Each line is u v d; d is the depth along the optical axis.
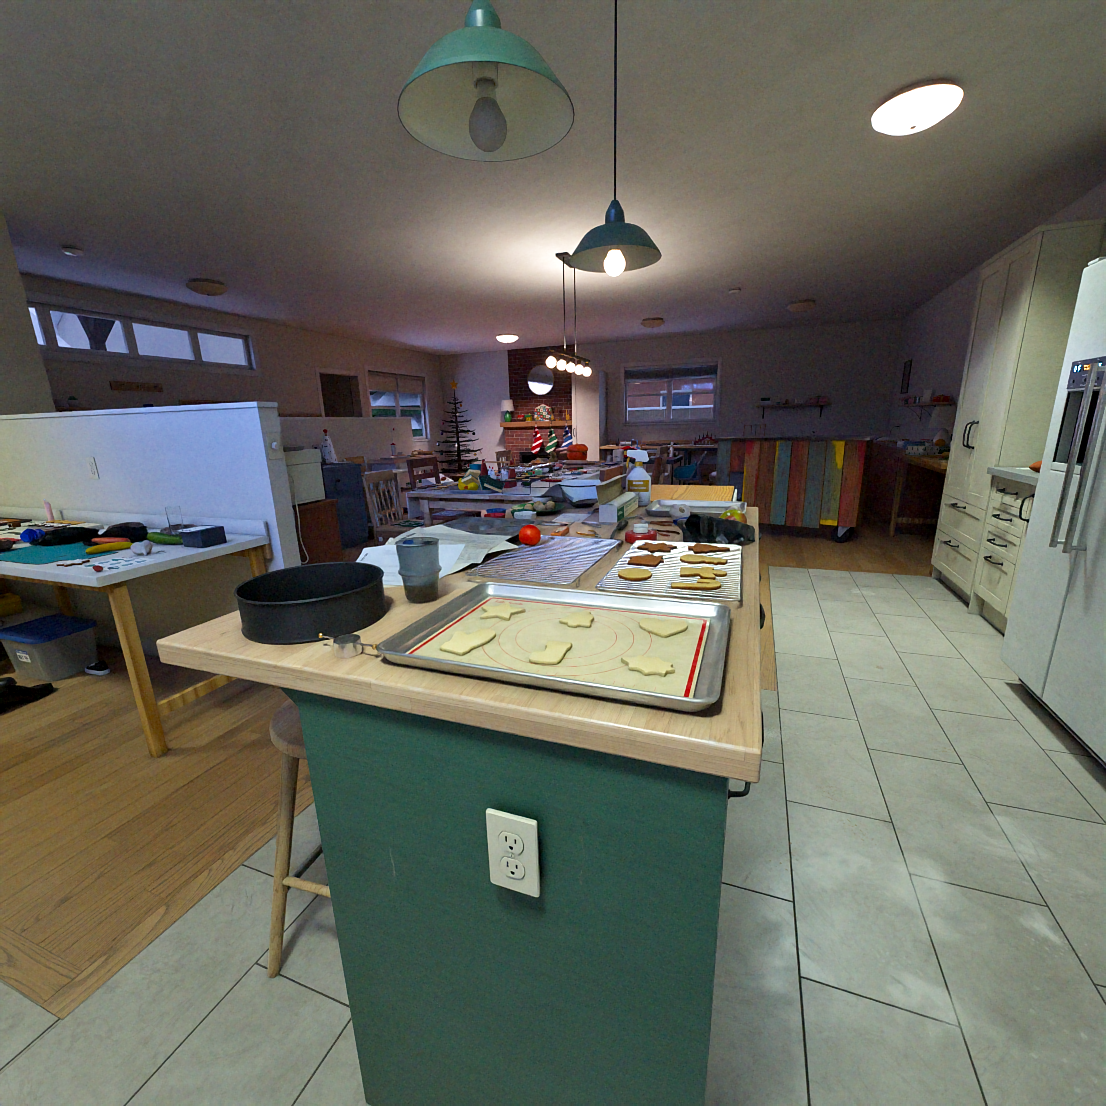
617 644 0.752
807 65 2.106
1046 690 2.041
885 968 1.190
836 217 3.735
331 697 0.730
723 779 0.546
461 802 0.691
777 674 2.560
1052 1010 1.098
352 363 8.265
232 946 1.282
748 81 2.196
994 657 2.675
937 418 5.172
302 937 1.300
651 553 1.282
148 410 2.483
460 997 0.796
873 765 1.881
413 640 0.789
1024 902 1.340
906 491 5.344
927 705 2.253
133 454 2.612
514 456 10.037
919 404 5.800
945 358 5.812
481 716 0.626
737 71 2.130
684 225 3.809
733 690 0.627
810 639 2.950
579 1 1.754
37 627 2.771
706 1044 0.645
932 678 2.481
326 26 1.833
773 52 2.025
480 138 0.797
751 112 2.420
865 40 1.974
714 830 0.566
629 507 1.828
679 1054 0.666
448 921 0.761
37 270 4.436
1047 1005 1.107
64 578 1.842
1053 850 1.496
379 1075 0.936
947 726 2.099
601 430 9.296
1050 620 2.049
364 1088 0.966
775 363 8.421
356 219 3.536
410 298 5.758
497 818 0.652
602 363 9.392
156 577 2.796
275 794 1.813
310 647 0.784
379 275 4.854
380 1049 0.913
